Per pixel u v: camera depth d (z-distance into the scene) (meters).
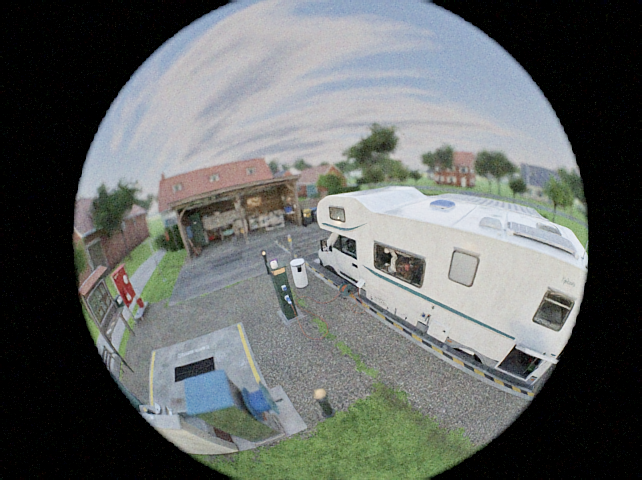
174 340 2.552
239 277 5.242
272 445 1.064
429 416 1.245
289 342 2.858
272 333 3.072
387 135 18.640
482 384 1.326
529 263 1.106
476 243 1.690
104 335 0.958
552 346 0.586
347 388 1.942
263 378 2.112
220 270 5.790
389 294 3.250
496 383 1.196
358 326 3.105
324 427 1.382
